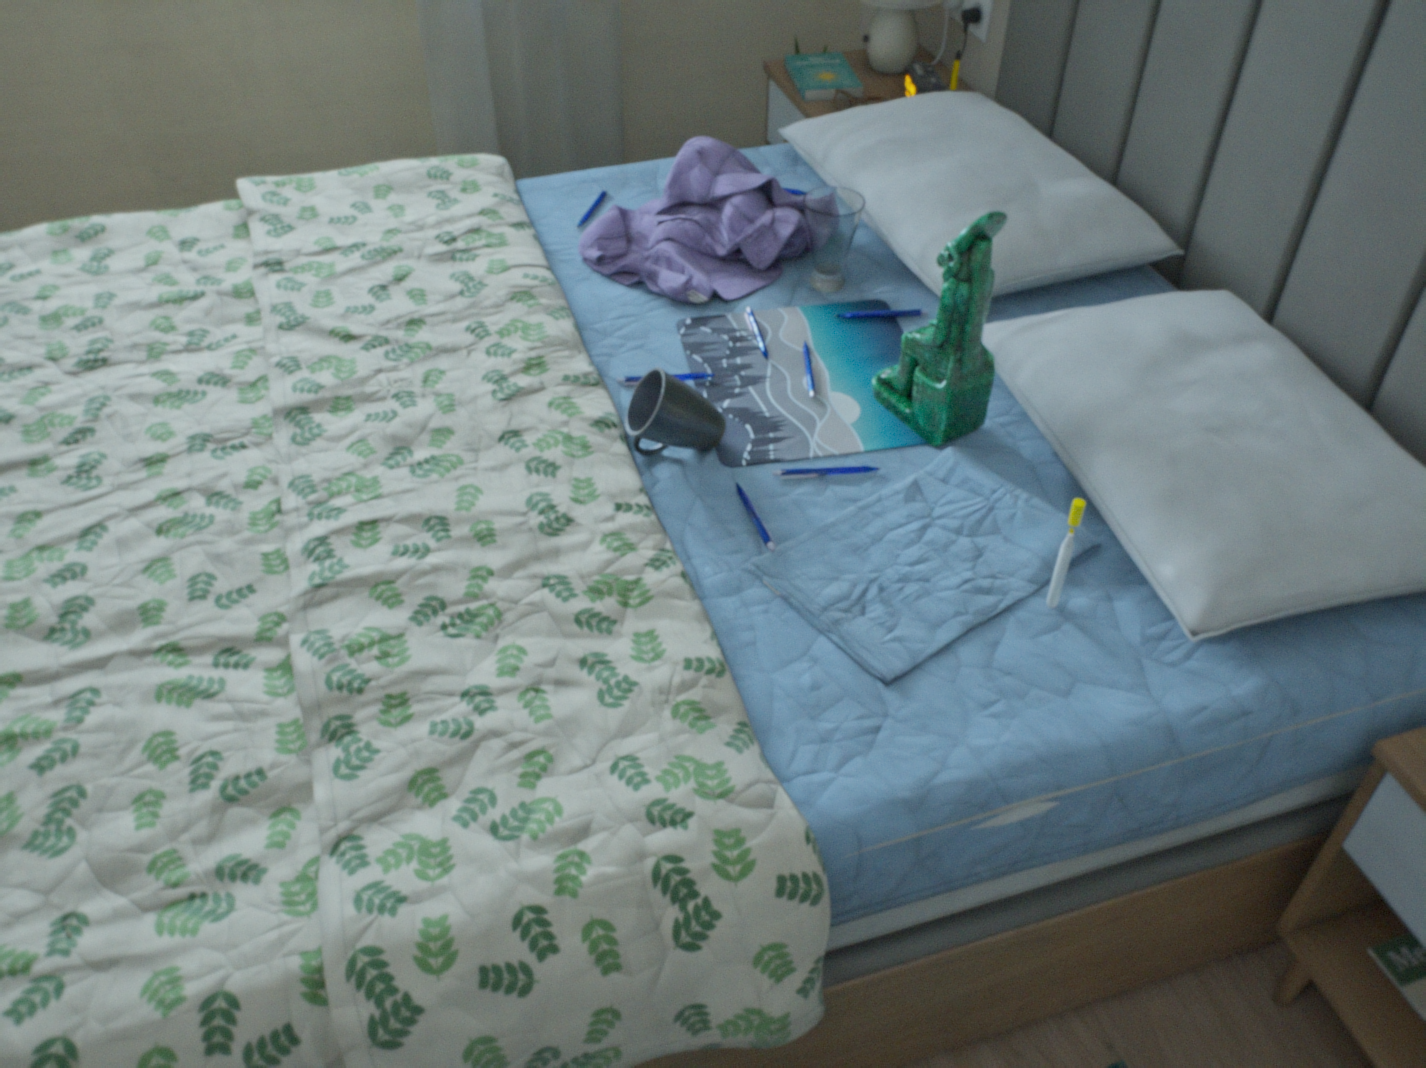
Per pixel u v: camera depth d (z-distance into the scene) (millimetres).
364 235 2012
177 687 1335
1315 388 1574
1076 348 1653
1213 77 1873
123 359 1787
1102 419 1553
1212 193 1928
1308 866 1609
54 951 1114
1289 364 1605
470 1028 1088
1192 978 1737
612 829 1172
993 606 1459
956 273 1540
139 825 1211
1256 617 1371
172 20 2659
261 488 1583
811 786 1267
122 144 2788
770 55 3136
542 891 1126
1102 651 1414
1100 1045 1665
